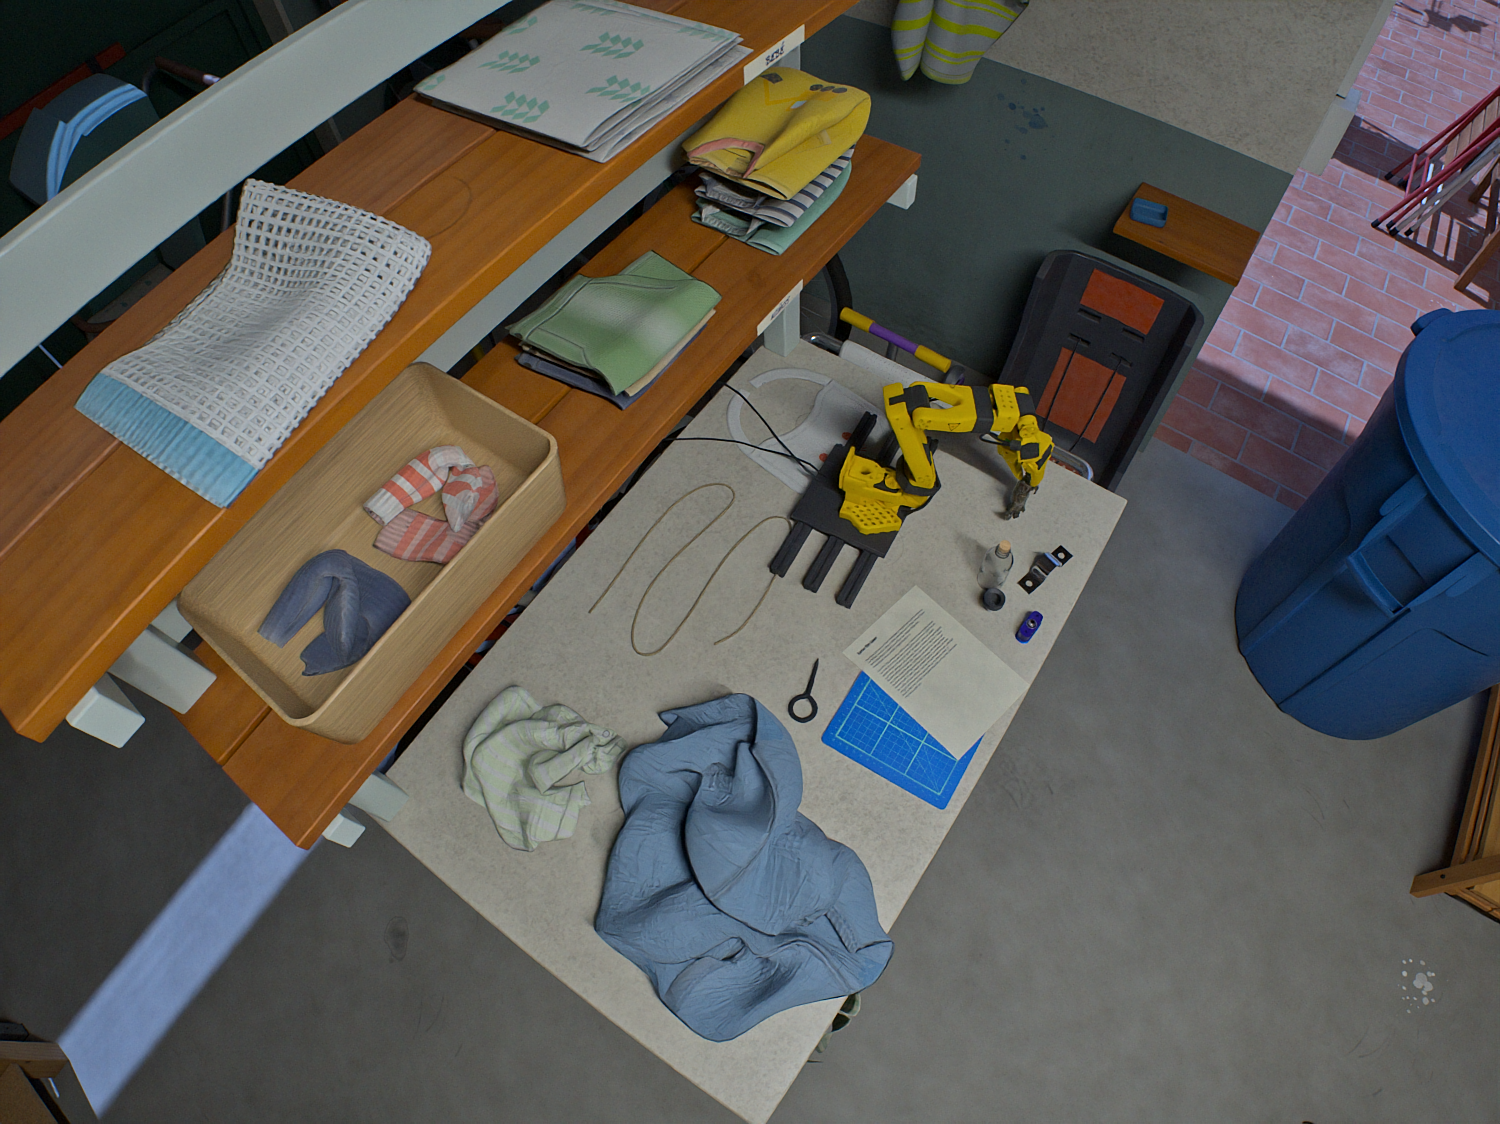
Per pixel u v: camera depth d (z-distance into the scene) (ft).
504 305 2.603
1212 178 5.195
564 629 3.746
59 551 1.274
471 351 7.235
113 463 1.367
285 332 1.387
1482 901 4.967
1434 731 6.084
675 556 3.904
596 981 3.000
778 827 3.005
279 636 2.124
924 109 6.141
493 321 2.597
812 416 4.295
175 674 2.000
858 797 3.336
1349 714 5.698
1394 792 5.862
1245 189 5.106
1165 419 7.736
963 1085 5.057
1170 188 5.444
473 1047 5.232
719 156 2.734
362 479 2.345
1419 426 4.174
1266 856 5.696
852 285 8.180
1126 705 6.344
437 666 2.146
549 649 3.698
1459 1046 4.900
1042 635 3.663
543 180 1.704
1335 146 4.591
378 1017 5.320
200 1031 5.221
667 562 3.903
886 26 5.748
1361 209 9.403
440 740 3.494
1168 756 6.123
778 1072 2.826
